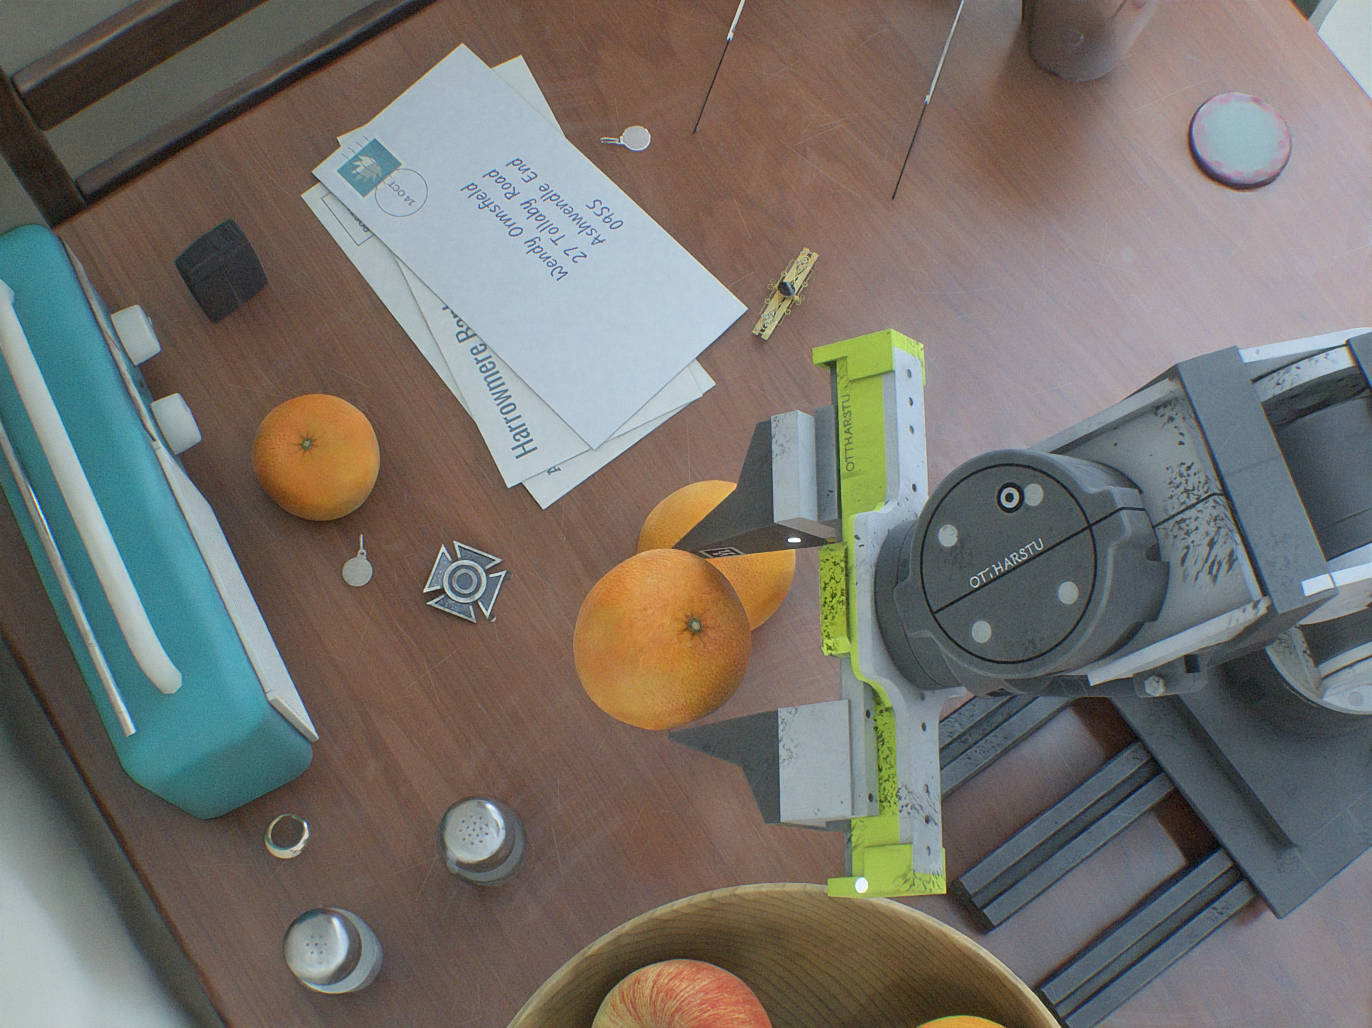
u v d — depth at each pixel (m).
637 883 0.944
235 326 1.022
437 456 1.002
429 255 1.028
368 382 1.013
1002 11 1.068
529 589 0.983
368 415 1.009
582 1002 0.856
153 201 1.042
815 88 1.056
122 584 0.811
